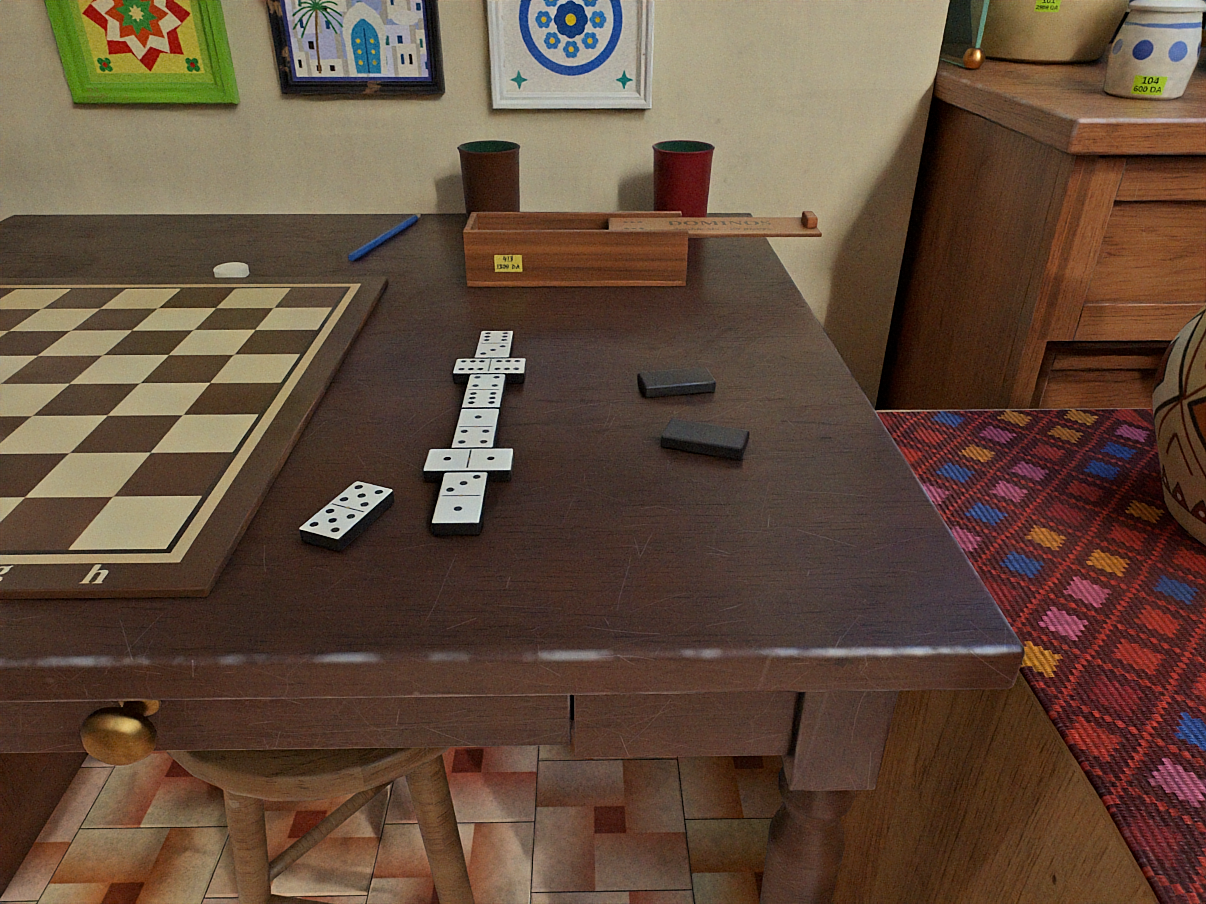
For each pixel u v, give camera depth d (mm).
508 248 758
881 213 1003
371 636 383
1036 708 486
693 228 775
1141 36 732
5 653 374
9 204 978
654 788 1198
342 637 383
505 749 1255
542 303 741
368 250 862
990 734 542
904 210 1002
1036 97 760
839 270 1037
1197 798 401
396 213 992
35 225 942
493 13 878
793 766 466
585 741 463
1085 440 692
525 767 1228
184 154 955
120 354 632
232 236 908
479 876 1084
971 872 571
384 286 767
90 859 1103
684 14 895
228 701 443
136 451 511
